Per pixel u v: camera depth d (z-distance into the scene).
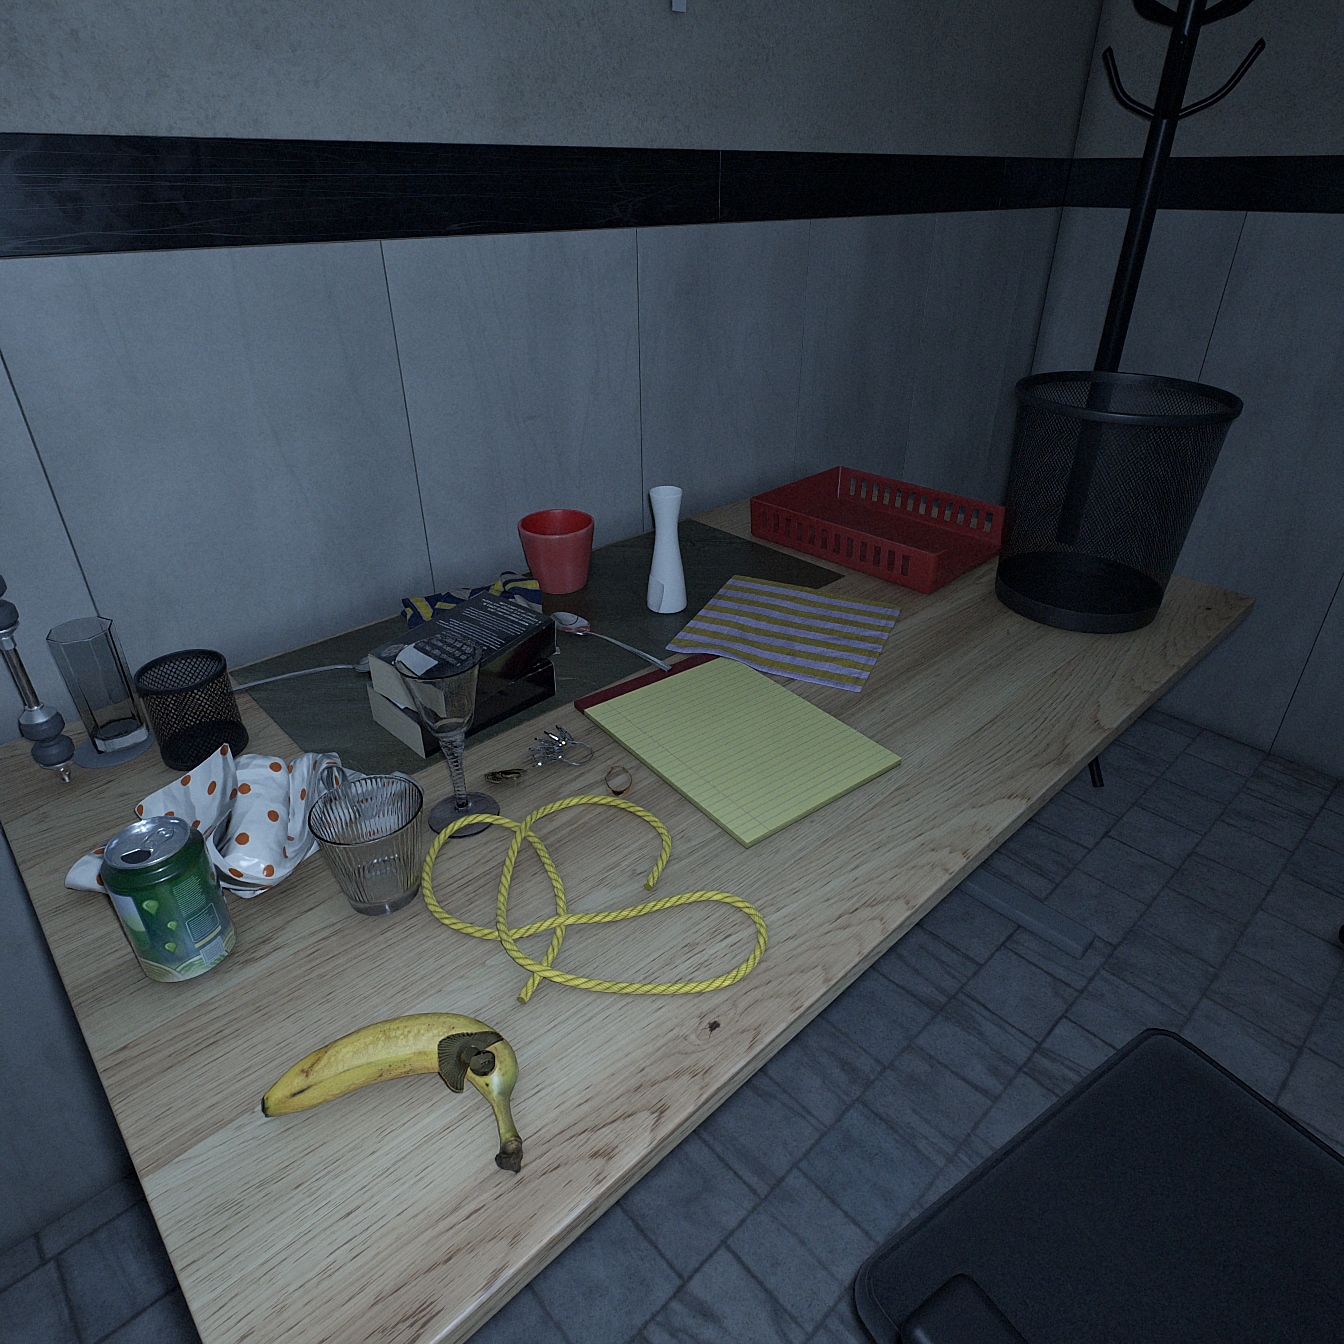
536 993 0.634
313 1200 0.506
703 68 1.234
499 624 0.943
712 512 1.535
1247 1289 0.699
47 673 0.936
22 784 0.851
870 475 1.522
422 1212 0.500
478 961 0.659
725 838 0.781
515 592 1.137
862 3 1.396
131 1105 0.557
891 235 1.656
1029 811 0.832
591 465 1.352
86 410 0.876
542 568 1.204
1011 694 0.998
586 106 1.131
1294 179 1.731
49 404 0.853
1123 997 1.504
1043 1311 0.683
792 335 1.564
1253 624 2.063
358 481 1.100
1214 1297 0.696
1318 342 1.791
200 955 0.634
